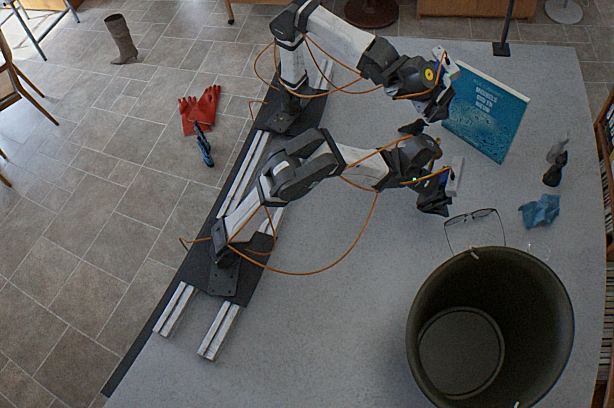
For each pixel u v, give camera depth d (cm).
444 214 68.7
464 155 82.3
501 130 71.4
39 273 192.4
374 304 66.0
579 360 28.9
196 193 202.8
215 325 74.9
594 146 59.9
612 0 150.7
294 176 65.4
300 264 82.2
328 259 80.0
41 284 186.1
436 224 73.0
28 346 156.7
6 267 201.6
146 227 196.4
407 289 64.9
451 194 61.3
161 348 77.2
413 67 67.5
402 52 120.1
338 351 61.2
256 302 78.8
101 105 292.2
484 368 41.5
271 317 74.3
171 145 237.5
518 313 41.9
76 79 330.1
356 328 63.6
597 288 37.0
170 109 262.9
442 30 213.8
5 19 430.3
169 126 250.9
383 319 62.3
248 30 297.1
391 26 237.6
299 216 93.0
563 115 71.8
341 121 111.0
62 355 148.8
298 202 96.4
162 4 374.7
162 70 298.8
